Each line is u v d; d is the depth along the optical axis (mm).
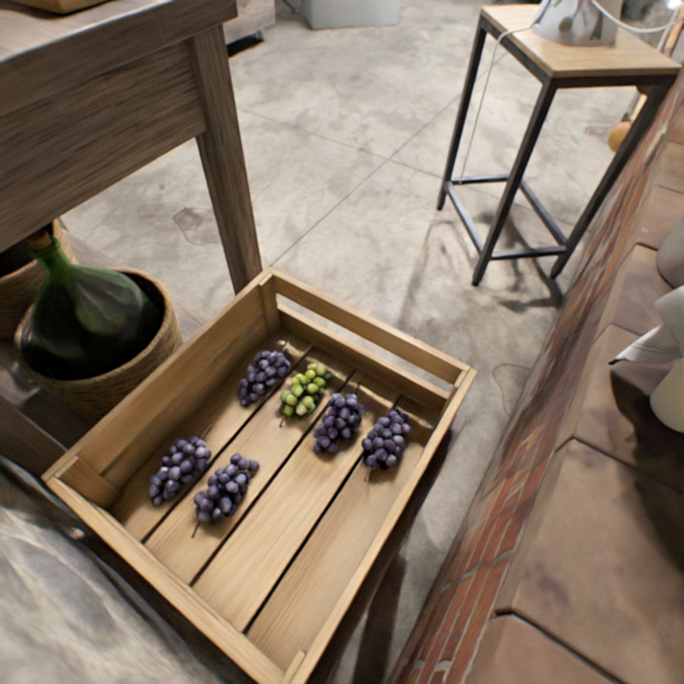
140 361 784
